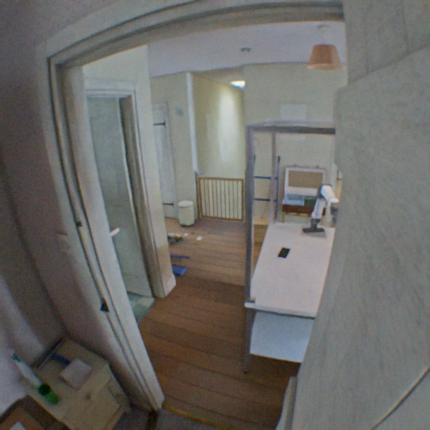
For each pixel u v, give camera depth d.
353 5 0.236
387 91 0.144
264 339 1.612
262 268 1.570
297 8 0.350
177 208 4.200
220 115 4.835
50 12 0.492
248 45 2.039
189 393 1.451
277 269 1.546
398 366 0.124
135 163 1.884
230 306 2.265
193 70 3.216
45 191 0.782
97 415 0.998
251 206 1.062
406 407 0.093
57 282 1.020
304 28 1.485
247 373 1.580
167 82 3.387
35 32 0.537
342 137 0.320
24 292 1.001
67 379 0.946
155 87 3.482
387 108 0.148
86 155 0.749
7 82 0.664
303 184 3.234
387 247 0.190
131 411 1.301
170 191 4.127
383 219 0.160
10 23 0.556
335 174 3.065
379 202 0.171
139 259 2.236
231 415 1.283
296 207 2.941
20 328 0.959
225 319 2.112
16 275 0.961
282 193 3.449
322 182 3.132
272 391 1.420
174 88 3.390
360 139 0.228
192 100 3.571
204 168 4.302
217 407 1.344
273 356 1.468
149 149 1.968
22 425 0.692
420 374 0.094
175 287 2.573
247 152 0.975
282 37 1.753
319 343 0.440
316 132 0.850
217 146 4.834
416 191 0.110
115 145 1.833
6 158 0.825
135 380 1.133
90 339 1.145
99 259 0.839
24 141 0.732
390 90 0.138
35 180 0.785
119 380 1.268
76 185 0.725
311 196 3.099
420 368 0.096
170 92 3.436
